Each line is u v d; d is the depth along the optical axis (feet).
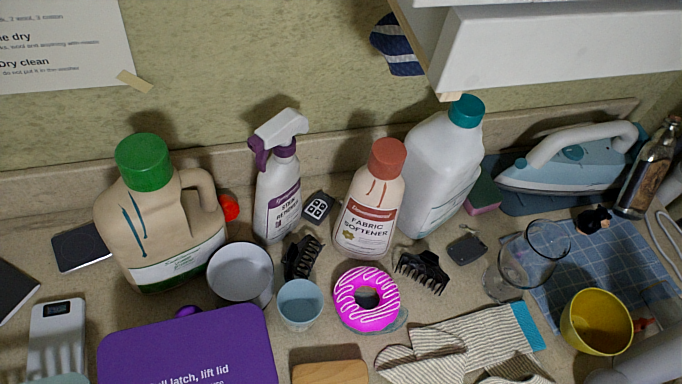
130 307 2.261
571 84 2.832
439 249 2.653
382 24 1.616
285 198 2.280
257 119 2.395
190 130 2.336
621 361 2.319
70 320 2.143
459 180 2.258
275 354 2.223
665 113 3.196
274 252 2.519
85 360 2.103
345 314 2.273
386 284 2.369
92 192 2.431
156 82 2.042
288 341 2.265
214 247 2.259
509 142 3.080
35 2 1.610
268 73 2.165
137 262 2.005
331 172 2.841
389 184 2.039
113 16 1.731
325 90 2.349
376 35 1.655
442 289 2.483
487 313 2.428
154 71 1.992
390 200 2.112
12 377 2.024
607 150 2.889
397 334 2.350
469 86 0.945
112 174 2.359
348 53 2.189
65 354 2.059
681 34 0.979
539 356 2.372
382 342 2.318
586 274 2.671
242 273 2.398
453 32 0.836
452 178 2.180
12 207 2.364
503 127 2.916
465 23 0.805
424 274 2.421
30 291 2.210
